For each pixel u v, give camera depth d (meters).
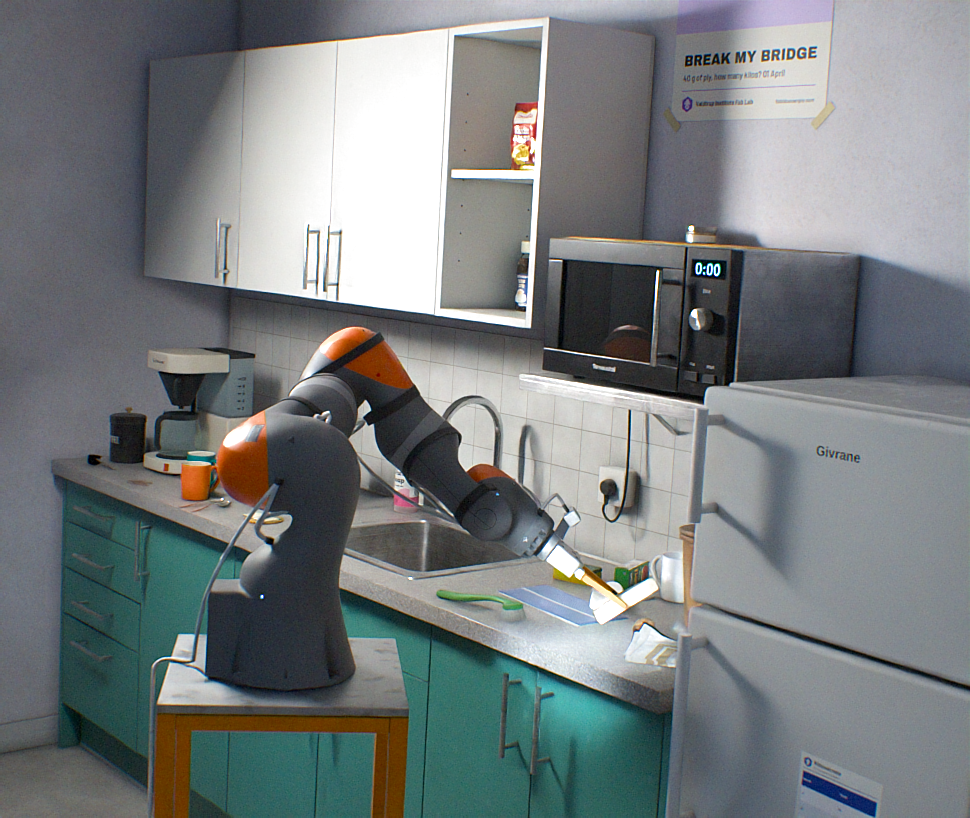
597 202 3.216
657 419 3.223
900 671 2.112
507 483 2.815
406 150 3.451
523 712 2.818
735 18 3.093
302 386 2.653
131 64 4.428
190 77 4.232
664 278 2.740
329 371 2.802
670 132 3.248
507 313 3.323
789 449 2.241
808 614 2.225
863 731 2.155
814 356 2.801
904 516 2.088
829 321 2.818
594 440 3.453
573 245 2.926
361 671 2.534
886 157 2.821
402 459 2.815
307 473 2.403
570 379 2.992
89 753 4.471
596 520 3.457
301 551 2.427
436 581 3.157
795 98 2.981
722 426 2.343
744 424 2.308
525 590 3.107
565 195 3.151
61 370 4.407
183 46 4.531
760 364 2.698
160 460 4.232
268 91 3.910
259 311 4.592
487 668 2.897
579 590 3.147
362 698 2.393
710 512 2.347
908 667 2.131
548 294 2.988
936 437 2.043
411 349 3.991
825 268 2.788
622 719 2.611
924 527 2.063
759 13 3.044
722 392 2.343
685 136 3.215
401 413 2.802
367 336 2.815
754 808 2.320
